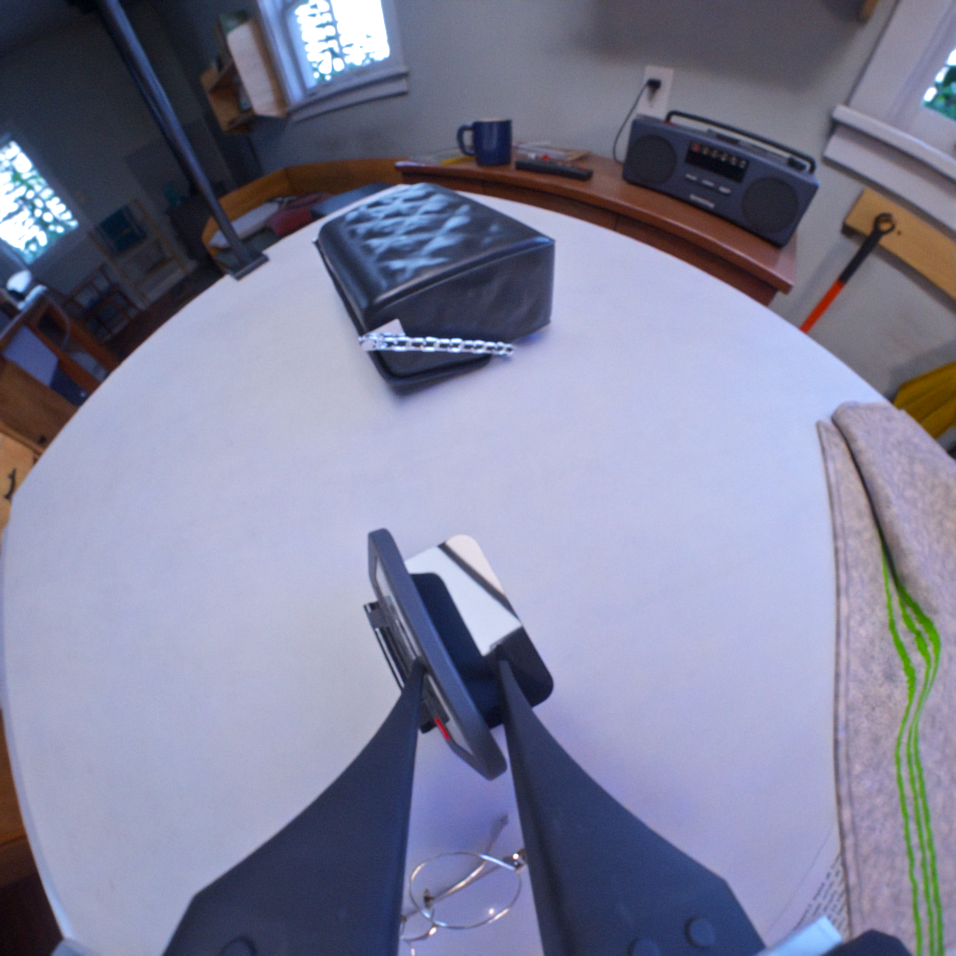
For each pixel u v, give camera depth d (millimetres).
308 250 362
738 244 314
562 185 411
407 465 190
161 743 113
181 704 126
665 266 286
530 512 172
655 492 171
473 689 132
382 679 137
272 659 142
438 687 84
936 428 316
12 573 167
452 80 584
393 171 1007
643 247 307
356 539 171
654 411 196
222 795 102
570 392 207
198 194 1508
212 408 232
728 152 269
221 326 297
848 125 179
